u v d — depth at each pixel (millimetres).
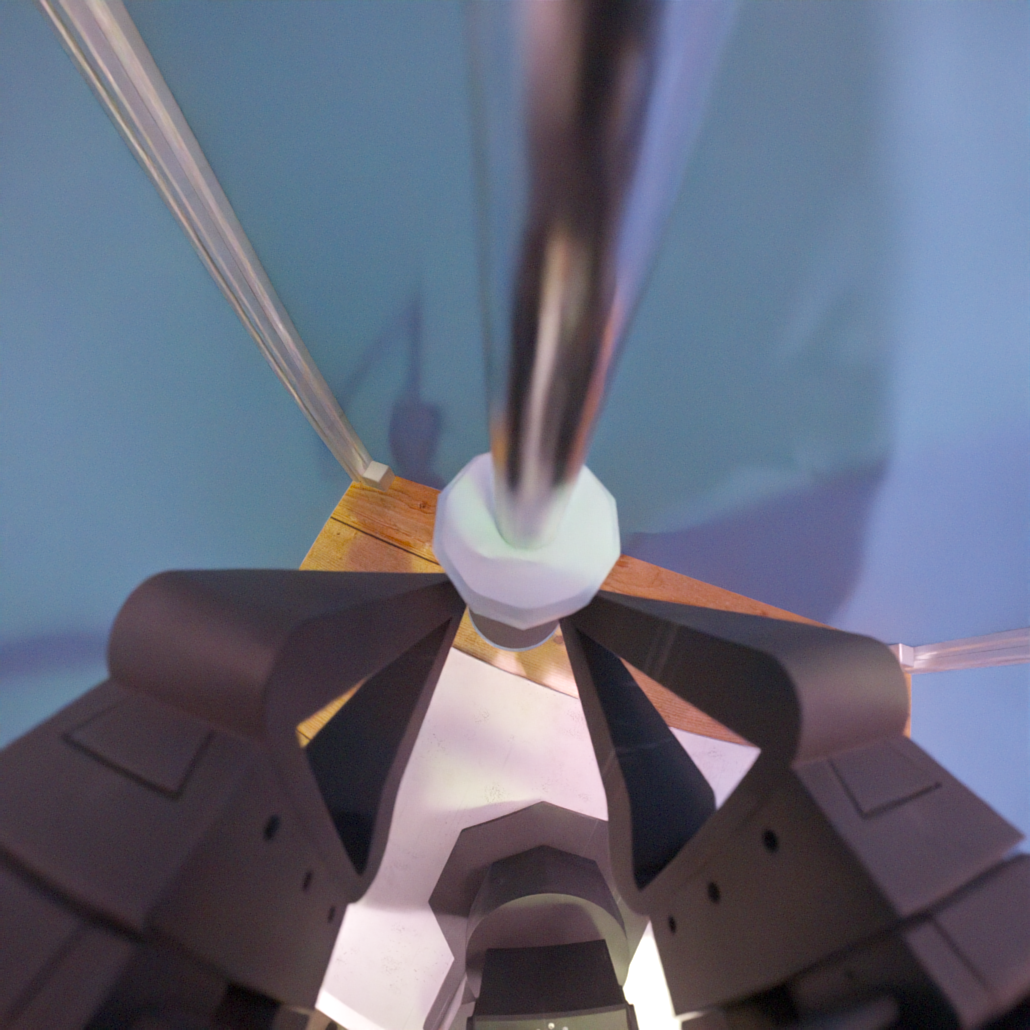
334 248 160
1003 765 137
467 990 144
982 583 149
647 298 135
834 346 107
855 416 127
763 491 206
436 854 231
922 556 167
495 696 305
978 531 124
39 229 70
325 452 372
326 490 395
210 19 52
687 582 362
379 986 161
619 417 211
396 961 174
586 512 54
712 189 83
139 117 72
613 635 59
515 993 104
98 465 140
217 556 261
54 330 94
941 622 210
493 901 166
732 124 62
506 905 158
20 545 102
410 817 248
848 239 73
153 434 173
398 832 240
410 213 131
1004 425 80
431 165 107
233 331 206
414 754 278
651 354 162
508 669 329
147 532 186
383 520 412
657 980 159
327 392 308
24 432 94
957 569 155
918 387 96
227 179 122
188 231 133
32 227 67
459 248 144
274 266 182
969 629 195
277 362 245
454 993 157
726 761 258
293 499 345
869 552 196
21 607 104
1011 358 63
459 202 121
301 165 113
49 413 104
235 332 208
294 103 84
